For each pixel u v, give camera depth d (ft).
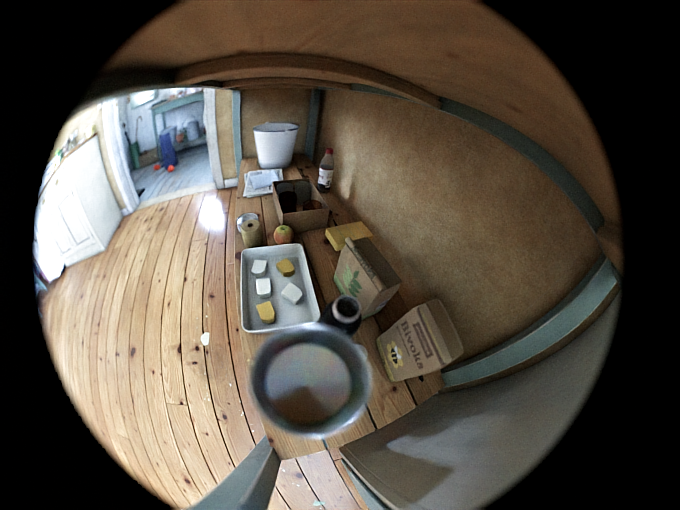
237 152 3.399
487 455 0.206
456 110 0.798
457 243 1.343
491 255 1.038
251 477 0.317
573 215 0.333
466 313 1.301
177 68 0.305
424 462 0.451
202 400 1.335
